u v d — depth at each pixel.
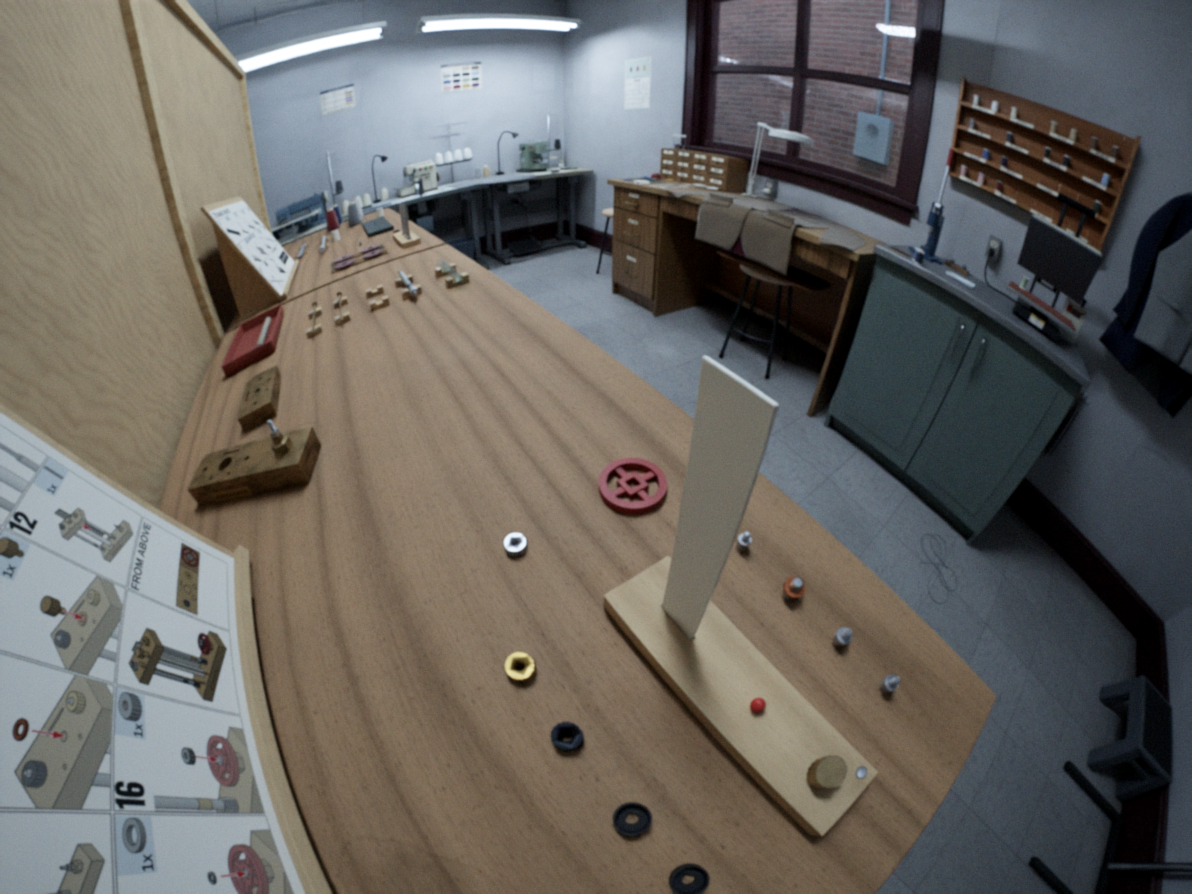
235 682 0.159
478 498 0.315
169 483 0.301
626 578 0.269
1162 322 0.401
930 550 1.224
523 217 3.477
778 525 0.299
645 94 2.157
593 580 0.267
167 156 0.302
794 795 0.147
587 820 0.155
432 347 0.486
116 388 0.238
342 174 2.232
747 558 0.279
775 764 0.163
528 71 2.462
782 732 0.176
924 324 1.110
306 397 0.417
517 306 0.567
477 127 2.630
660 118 2.199
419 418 0.384
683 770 0.177
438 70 2.068
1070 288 0.692
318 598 0.238
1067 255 0.629
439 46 1.907
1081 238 0.633
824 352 2.110
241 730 0.136
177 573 0.163
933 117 0.938
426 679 0.209
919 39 0.756
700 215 1.693
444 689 0.206
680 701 0.208
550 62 2.484
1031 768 0.531
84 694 0.054
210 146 0.523
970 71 0.662
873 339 1.324
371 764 0.162
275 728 0.161
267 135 1.601
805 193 1.732
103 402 0.210
